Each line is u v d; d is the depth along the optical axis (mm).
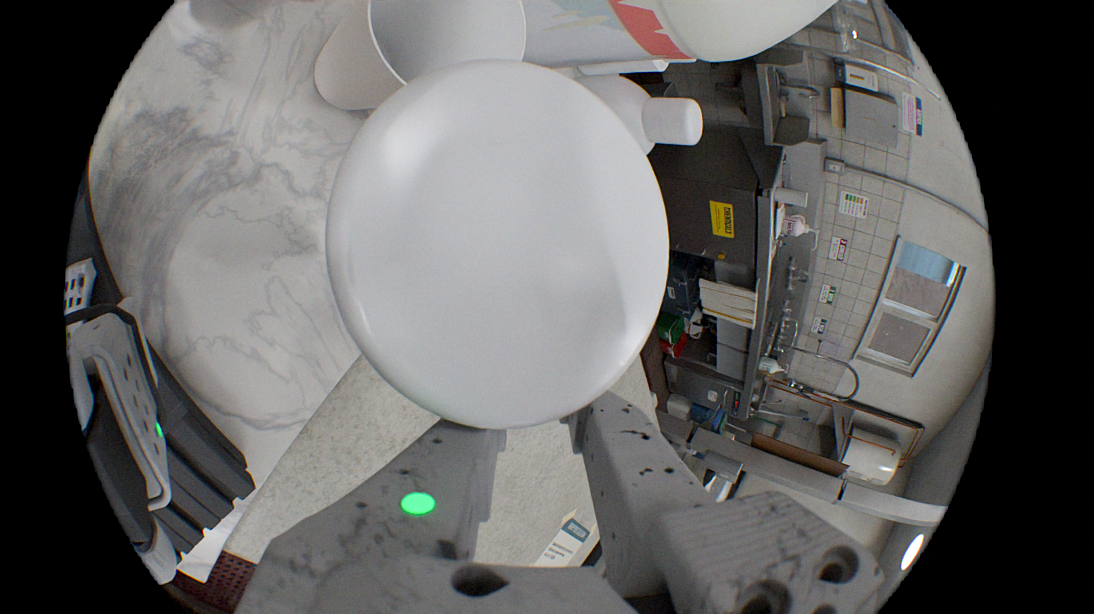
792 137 1500
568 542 766
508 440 492
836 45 1106
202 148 149
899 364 2184
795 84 1452
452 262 56
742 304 2078
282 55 165
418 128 51
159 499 59
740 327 2449
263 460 219
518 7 155
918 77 756
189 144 141
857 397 2782
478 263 59
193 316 169
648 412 884
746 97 1461
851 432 2797
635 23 160
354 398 310
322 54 165
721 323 2557
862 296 2092
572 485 682
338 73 153
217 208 168
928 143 998
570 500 697
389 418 343
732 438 1076
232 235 180
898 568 1293
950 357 1581
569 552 795
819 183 1747
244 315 196
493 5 159
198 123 141
